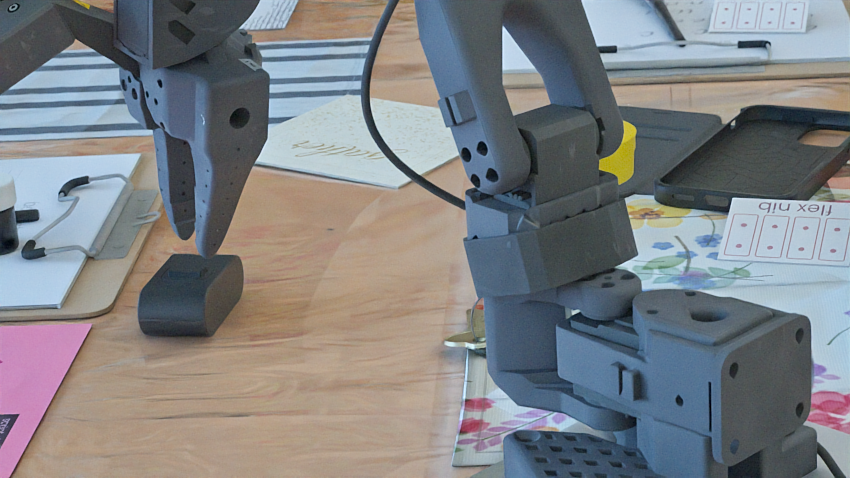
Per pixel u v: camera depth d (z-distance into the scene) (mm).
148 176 1181
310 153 1204
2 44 875
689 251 1026
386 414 874
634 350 741
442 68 751
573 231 757
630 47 1352
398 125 1245
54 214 1121
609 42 1380
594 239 762
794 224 1022
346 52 1414
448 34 744
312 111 1280
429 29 751
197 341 960
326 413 879
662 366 724
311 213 1116
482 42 746
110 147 1248
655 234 1051
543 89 1308
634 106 1262
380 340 949
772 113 1206
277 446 852
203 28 904
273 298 1005
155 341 963
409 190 1142
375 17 1503
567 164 762
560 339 765
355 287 1012
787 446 757
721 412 706
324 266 1041
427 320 967
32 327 984
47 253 1054
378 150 1203
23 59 884
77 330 978
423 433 855
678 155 1159
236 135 915
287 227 1098
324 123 1256
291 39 1459
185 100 909
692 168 1135
